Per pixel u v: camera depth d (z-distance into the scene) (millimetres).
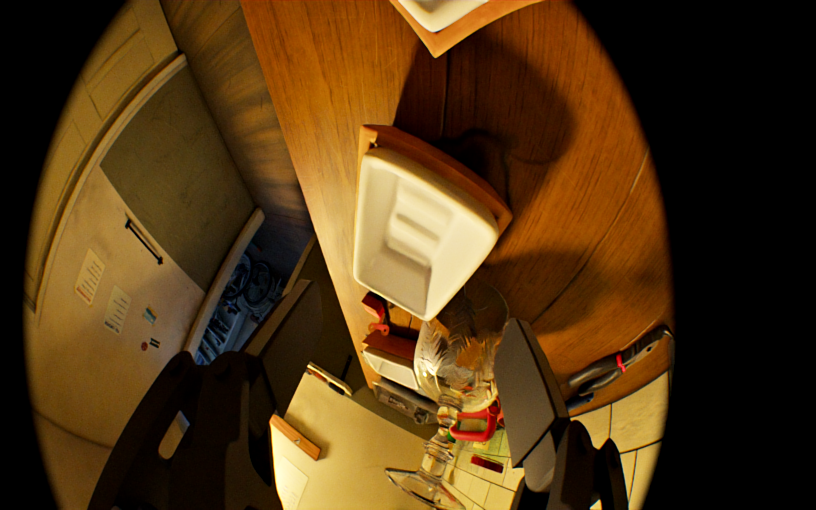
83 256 411
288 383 60
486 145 85
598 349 96
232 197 1709
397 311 307
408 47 66
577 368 138
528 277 128
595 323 88
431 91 81
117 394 825
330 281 1471
